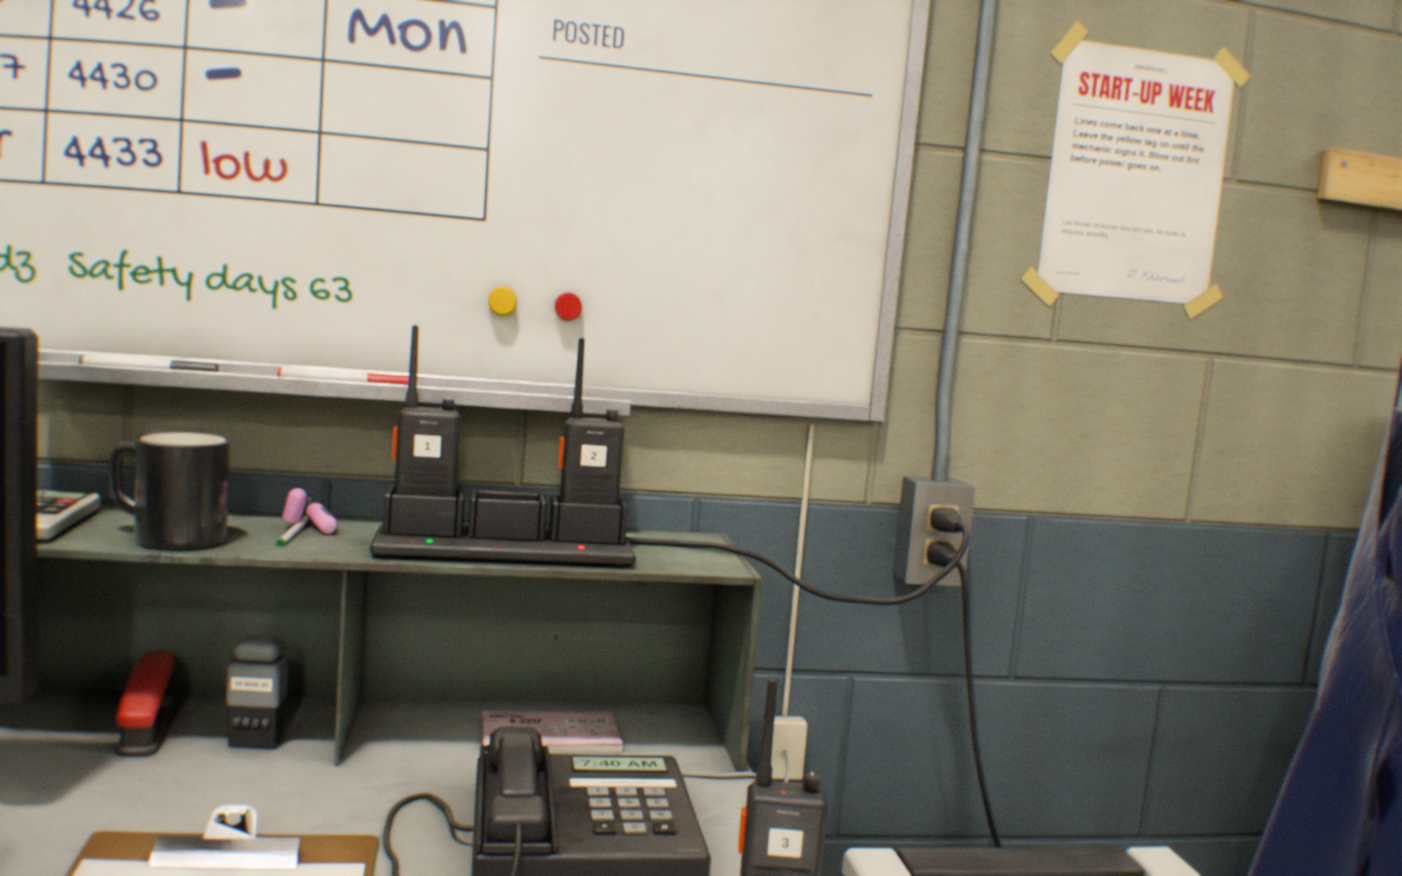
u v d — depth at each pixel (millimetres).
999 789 1457
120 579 1240
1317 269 1420
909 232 1331
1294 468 1455
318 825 1003
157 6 1154
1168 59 1348
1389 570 1422
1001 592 1417
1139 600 1448
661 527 1337
